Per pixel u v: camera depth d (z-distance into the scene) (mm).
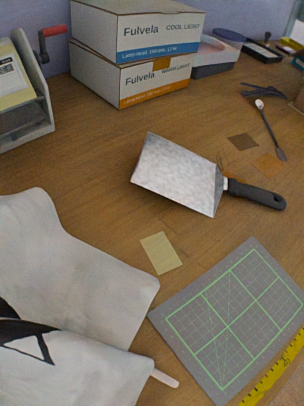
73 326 234
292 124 518
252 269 294
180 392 209
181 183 352
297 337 244
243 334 245
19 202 248
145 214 337
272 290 278
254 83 628
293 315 258
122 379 169
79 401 166
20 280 232
